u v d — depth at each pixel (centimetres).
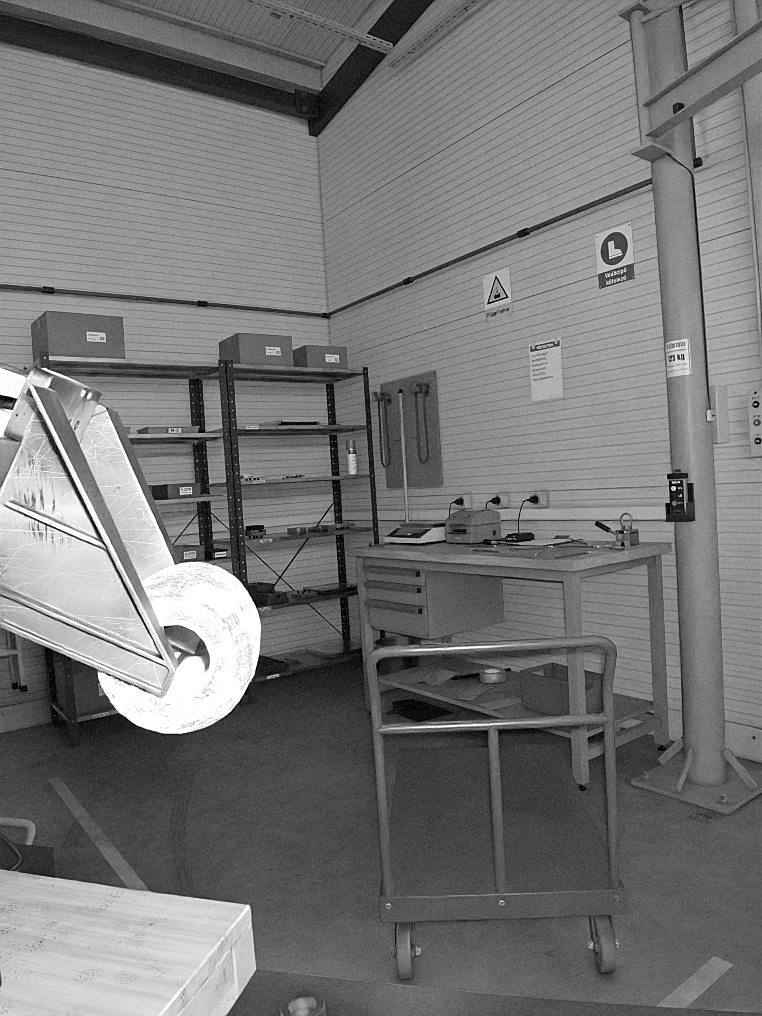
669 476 263.5
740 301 281.6
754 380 279.7
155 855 243.7
